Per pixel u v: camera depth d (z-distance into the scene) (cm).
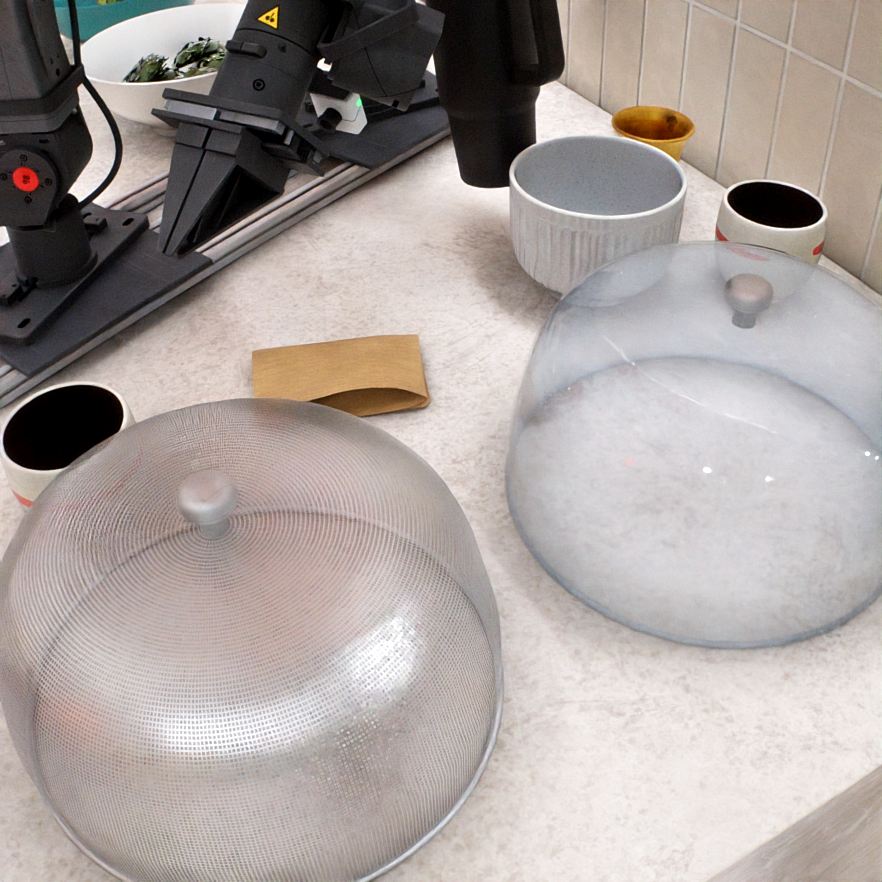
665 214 74.3
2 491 68.3
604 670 56.4
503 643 58.0
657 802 50.2
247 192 69.4
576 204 86.7
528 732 53.7
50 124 70.2
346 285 84.9
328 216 93.4
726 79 89.9
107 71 109.0
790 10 79.3
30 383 76.0
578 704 54.8
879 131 75.9
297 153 66.5
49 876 47.6
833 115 79.9
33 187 73.1
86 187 100.3
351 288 84.6
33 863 48.2
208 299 84.2
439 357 77.4
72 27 70.8
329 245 89.6
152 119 101.2
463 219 92.1
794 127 84.5
